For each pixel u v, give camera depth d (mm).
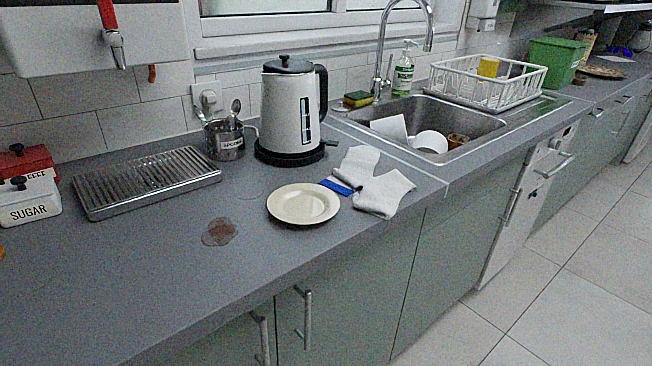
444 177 829
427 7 1019
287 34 1144
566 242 2079
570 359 1433
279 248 596
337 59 1221
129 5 629
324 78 890
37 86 725
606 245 2070
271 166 838
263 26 1135
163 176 728
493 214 1277
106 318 464
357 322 906
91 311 473
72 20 587
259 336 647
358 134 1024
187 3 851
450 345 1467
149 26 664
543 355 1444
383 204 698
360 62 1299
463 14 1596
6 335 436
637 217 2335
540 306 1662
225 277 535
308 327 663
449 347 1458
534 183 1416
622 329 1568
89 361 414
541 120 1196
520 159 1205
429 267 1078
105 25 578
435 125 1377
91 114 811
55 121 771
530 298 1701
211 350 575
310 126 822
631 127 2670
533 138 1070
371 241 768
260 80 1061
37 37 567
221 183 763
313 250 595
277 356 726
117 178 714
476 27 1594
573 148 1669
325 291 732
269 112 794
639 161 3084
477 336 1509
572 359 1433
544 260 1937
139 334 447
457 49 1678
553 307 1659
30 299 484
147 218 649
